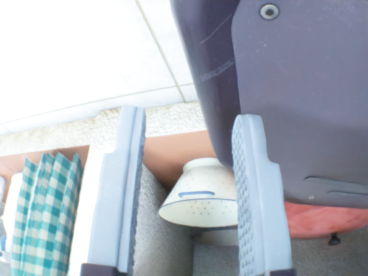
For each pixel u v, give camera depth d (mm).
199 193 495
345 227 479
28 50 451
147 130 558
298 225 483
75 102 582
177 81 520
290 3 95
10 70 494
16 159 680
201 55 126
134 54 465
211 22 107
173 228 792
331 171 216
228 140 183
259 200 105
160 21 406
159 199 720
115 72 504
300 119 158
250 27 107
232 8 101
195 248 981
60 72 503
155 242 657
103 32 424
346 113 149
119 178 105
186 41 122
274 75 129
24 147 652
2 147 687
